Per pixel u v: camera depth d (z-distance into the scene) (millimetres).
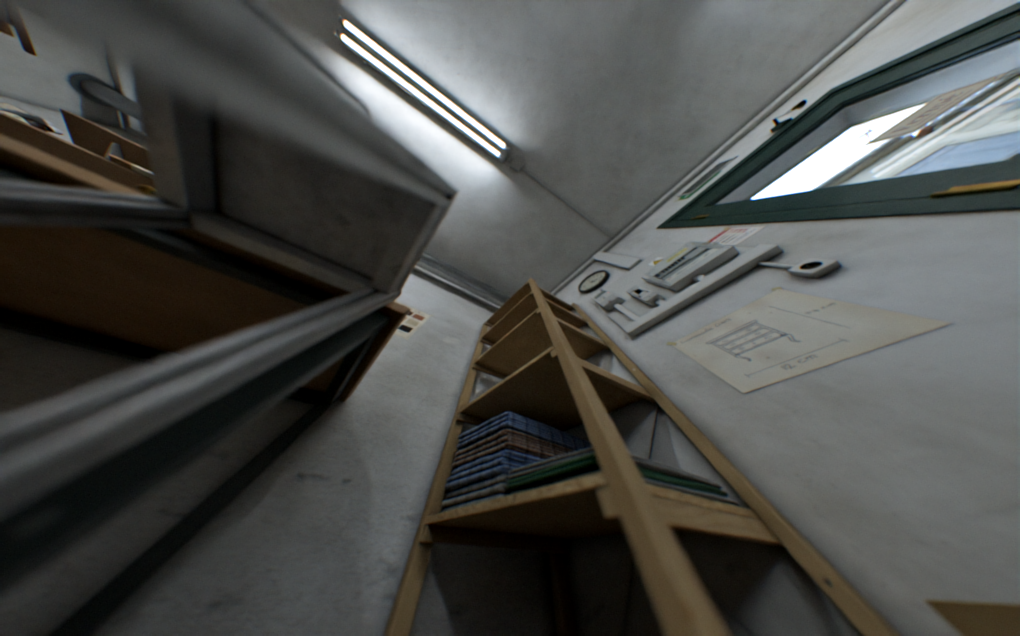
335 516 495
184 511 403
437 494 598
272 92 84
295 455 546
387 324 470
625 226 1825
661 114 1381
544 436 636
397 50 1235
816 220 710
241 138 273
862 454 387
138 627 309
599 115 1390
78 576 316
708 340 725
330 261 380
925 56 792
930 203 522
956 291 421
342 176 297
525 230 1864
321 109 102
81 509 131
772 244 773
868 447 387
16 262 391
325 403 631
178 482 425
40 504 126
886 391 409
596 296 1379
